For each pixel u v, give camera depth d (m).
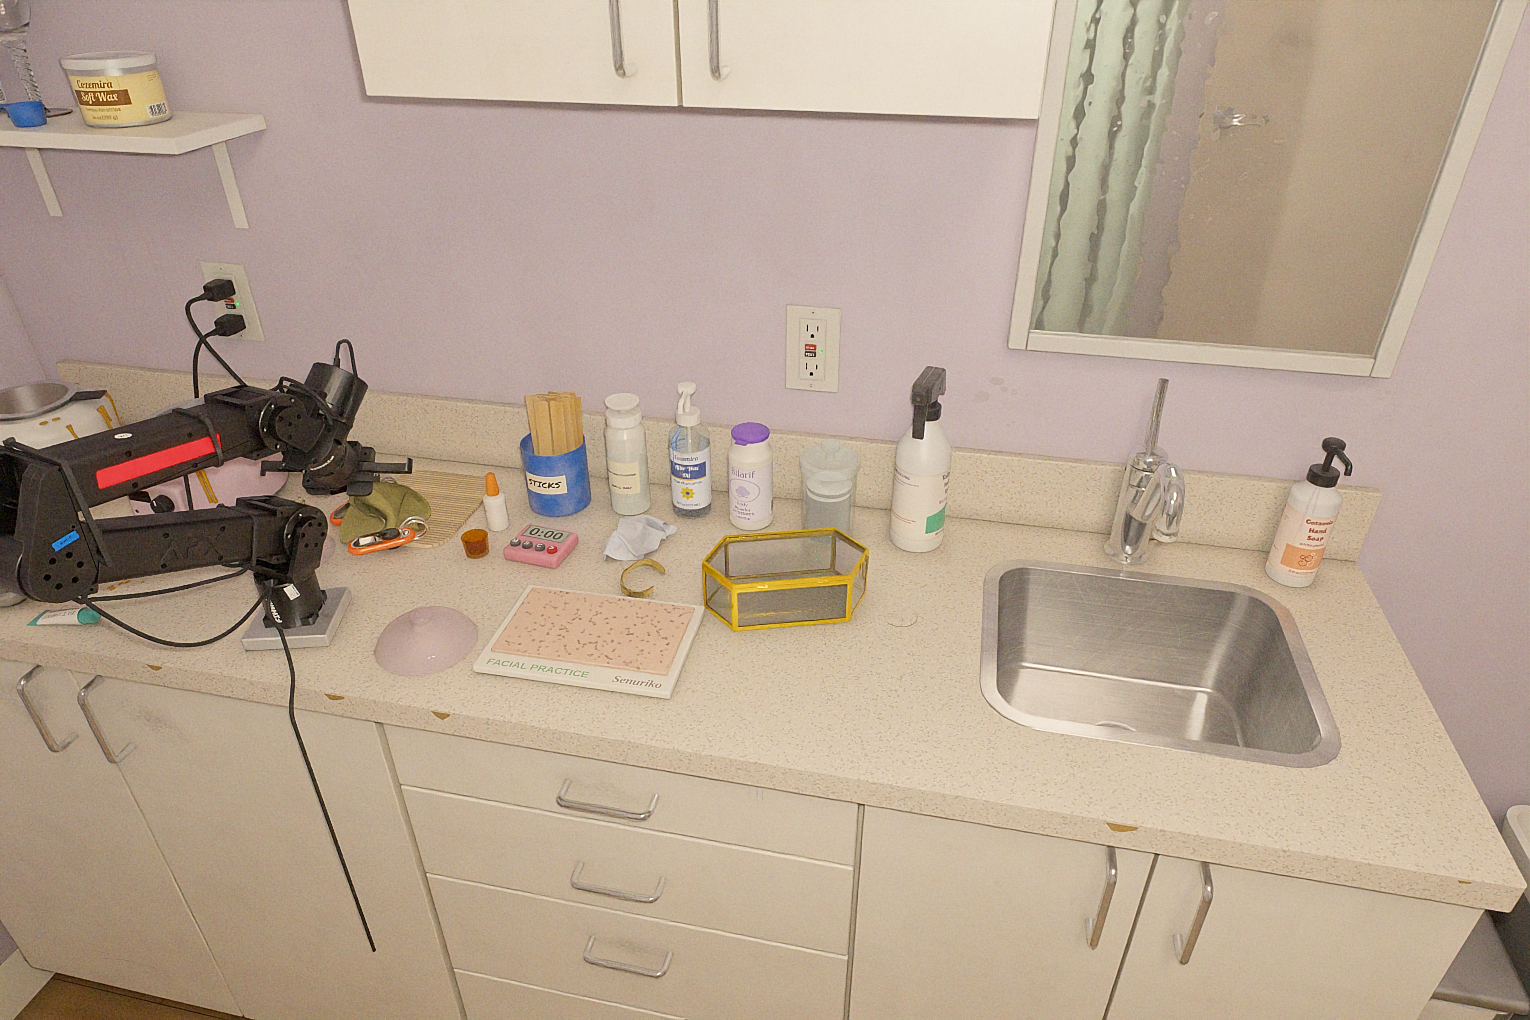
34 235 1.408
